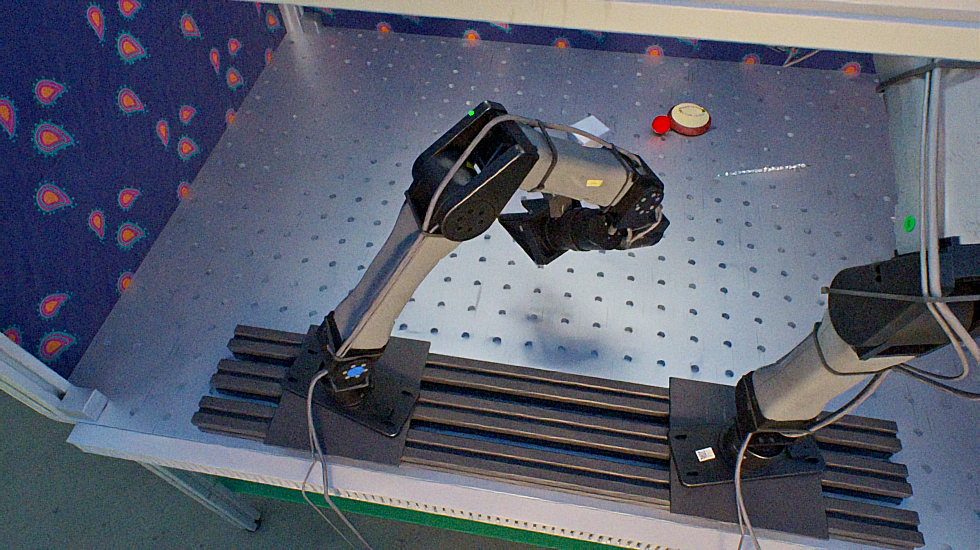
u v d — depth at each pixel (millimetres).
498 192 584
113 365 921
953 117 402
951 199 396
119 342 945
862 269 454
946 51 224
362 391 803
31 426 1680
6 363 757
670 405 821
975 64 403
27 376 801
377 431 801
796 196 1103
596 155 680
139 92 978
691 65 1336
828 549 756
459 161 580
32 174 804
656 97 1274
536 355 920
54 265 857
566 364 911
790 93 1274
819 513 737
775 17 224
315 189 1131
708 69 1327
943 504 786
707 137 1199
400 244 639
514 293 988
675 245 1041
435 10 246
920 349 486
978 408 861
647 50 1353
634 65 1339
